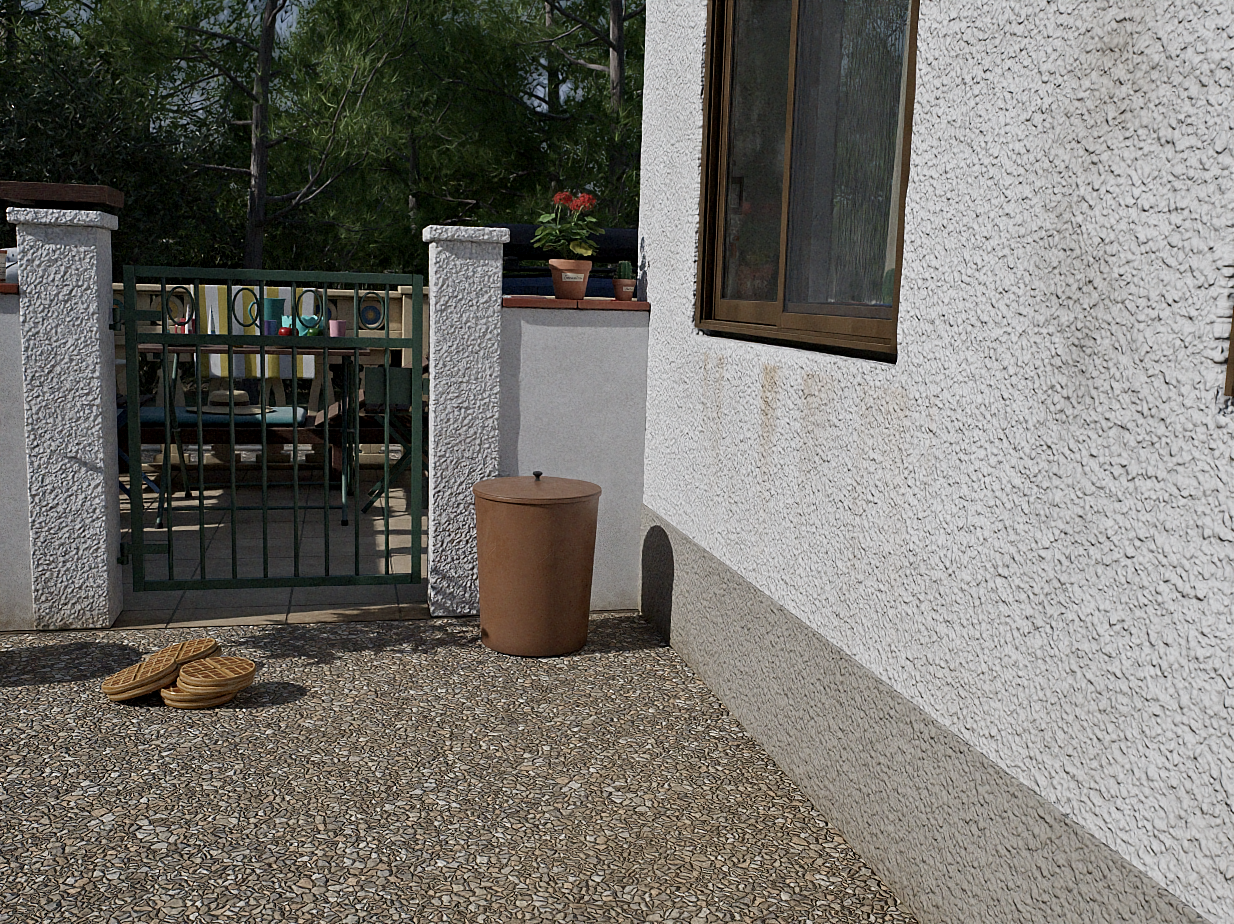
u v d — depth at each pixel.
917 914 1.916
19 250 3.169
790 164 2.506
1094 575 1.471
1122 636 1.421
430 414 3.580
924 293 1.902
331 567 4.169
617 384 3.622
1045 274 1.571
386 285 3.542
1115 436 1.432
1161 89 1.347
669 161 3.383
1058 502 1.545
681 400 3.271
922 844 1.899
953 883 1.802
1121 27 1.417
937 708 1.861
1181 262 1.317
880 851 2.048
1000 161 1.677
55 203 3.209
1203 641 1.285
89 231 3.202
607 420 3.633
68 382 3.246
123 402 5.050
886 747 2.024
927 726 1.881
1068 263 1.523
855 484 2.161
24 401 3.229
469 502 3.557
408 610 3.649
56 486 3.279
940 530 1.852
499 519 3.174
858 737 2.134
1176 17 1.324
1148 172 1.370
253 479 5.953
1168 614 1.341
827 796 2.273
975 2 1.741
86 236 3.202
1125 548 1.413
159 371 6.103
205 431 5.520
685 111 3.223
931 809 1.869
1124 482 1.416
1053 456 1.557
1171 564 1.336
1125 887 1.404
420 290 3.559
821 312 2.351
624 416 3.642
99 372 3.261
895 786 1.991
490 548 3.213
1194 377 1.298
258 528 4.786
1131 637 1.405
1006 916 1.658
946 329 1.834
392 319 6.327
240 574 4.031
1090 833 1.480
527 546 3.163
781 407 2.524
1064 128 1.529
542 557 3.171
